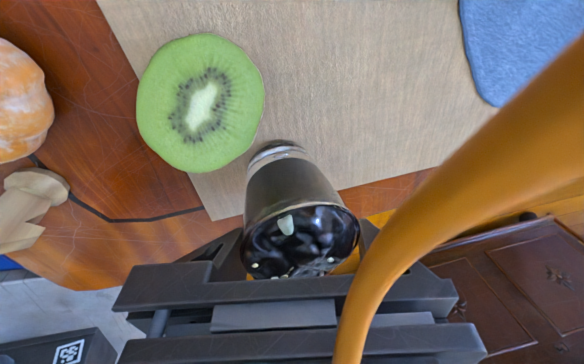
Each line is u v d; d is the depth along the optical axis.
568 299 1.038
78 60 0.128
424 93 0.178
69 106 0.139
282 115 0.165
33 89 0.112
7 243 0.131
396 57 0.158
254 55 0.140
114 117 0.147
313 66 0.150
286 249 0.122
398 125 0.190
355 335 0.057
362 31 0.144
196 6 0.122
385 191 0.237
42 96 0.116
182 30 0.126
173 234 0.213
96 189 0.173
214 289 0.092
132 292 0.095
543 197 1.320
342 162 0.200
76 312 0.315
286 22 0.134
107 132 0.152
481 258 1.197
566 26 0.167
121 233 0.201
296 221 0.117
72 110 0.141
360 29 0.144
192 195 0.193
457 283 1.122
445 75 0.173
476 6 0.146
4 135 0.109
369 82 0.164
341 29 0.141
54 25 0.119
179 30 0.126
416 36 0.153
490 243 1.246
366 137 0.190
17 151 0.117
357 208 0.243
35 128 0.116
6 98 0.104
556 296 1.050
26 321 0.305
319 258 0.123
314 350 0.076
